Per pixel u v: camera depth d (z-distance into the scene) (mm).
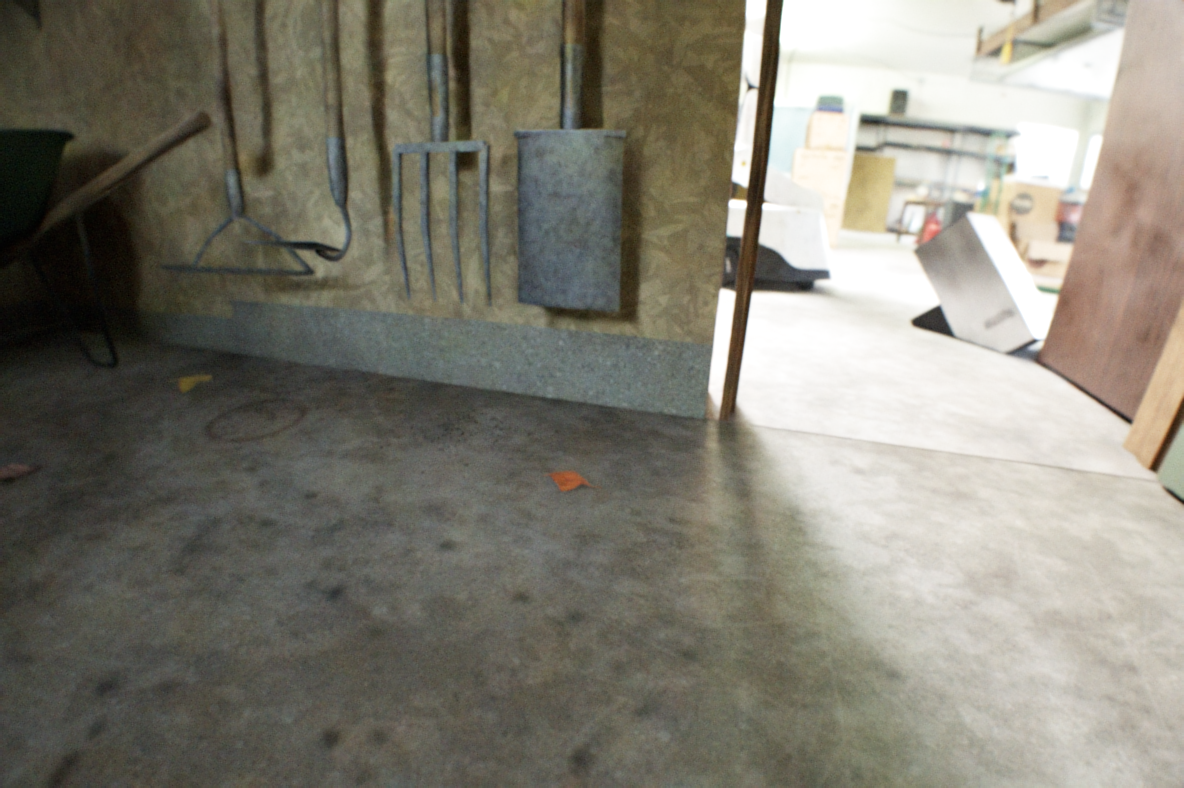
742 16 688
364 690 414
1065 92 5571
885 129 7014
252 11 865
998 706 400
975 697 412
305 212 1020
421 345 1076
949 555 603
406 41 825
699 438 892
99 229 1226
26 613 428
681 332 915
